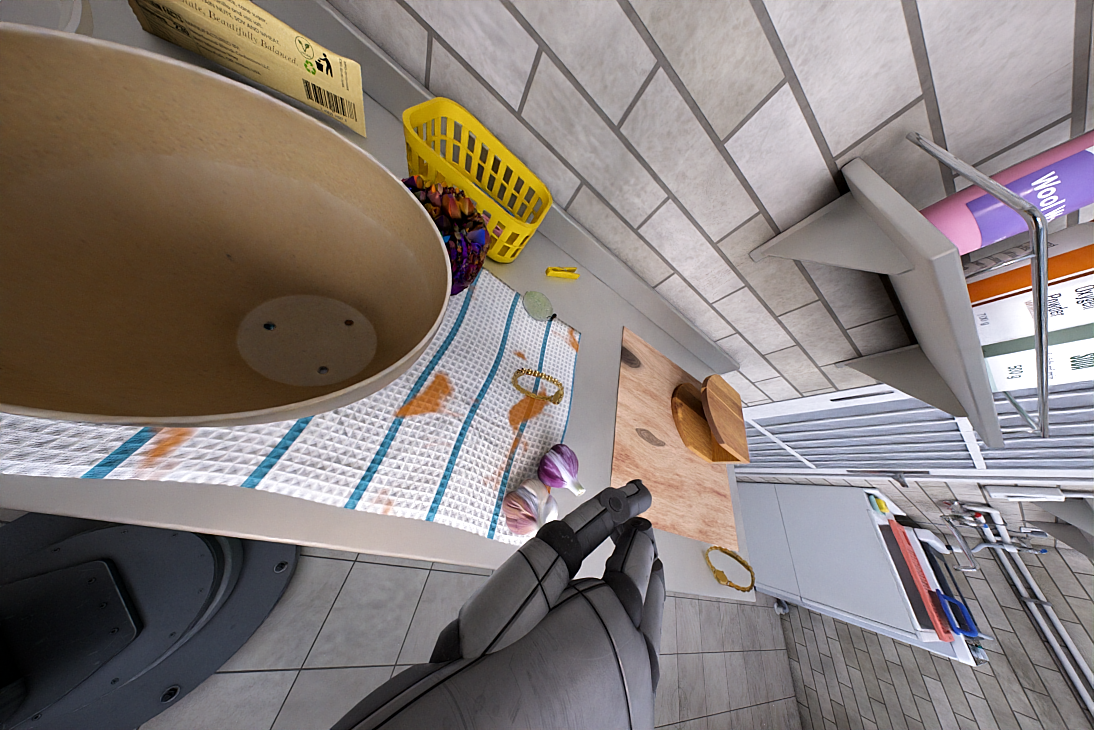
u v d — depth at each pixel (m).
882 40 0.209
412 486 0.199
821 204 0.309
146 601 0.485
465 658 0.064
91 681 0.434
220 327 0.162
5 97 0.090
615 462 0.332
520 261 0.361
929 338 0.333
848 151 0.266
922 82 0.221
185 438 0.146
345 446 0.185
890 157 0.263
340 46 0.275
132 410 0.094
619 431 0.357
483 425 0.249
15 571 0.429
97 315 0.115
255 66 0.224
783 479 1.302
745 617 1.675
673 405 0.452
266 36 0.211
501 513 0.230
